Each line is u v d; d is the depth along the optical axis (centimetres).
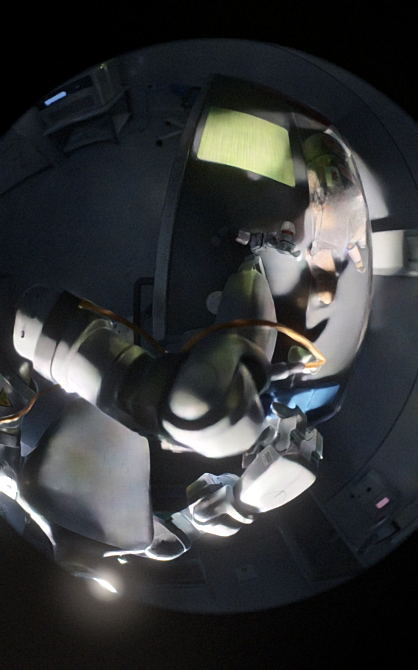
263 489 10.2
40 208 60.4
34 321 7.2
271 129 24.4
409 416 32.7
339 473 62.4
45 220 66.5
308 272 36.8
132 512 10.2
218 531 8.4
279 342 39.0
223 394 7.3
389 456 34.2
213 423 6.5
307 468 10.9
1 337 5.9
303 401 42.1
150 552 6.4
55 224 71.4
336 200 23.1
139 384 9.6
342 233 26.0
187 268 30.7
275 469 10.9
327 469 74.0
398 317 49.5
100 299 96.2
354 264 40.4
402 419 36.4
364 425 60.1
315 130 25.5
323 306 40.1
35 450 7.0
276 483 10.3
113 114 40.2
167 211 26.5
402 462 23.8
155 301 30.0
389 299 55.0
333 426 83.9
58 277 83.3
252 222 31.2
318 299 39.2
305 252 33.8
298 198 31.8
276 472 10.7
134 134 64.5
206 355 9.3
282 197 31.0
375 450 45.3
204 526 8.7
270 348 13.5
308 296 38.2
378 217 50.6
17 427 5.6
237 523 9.3
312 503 106.3
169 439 8.6
